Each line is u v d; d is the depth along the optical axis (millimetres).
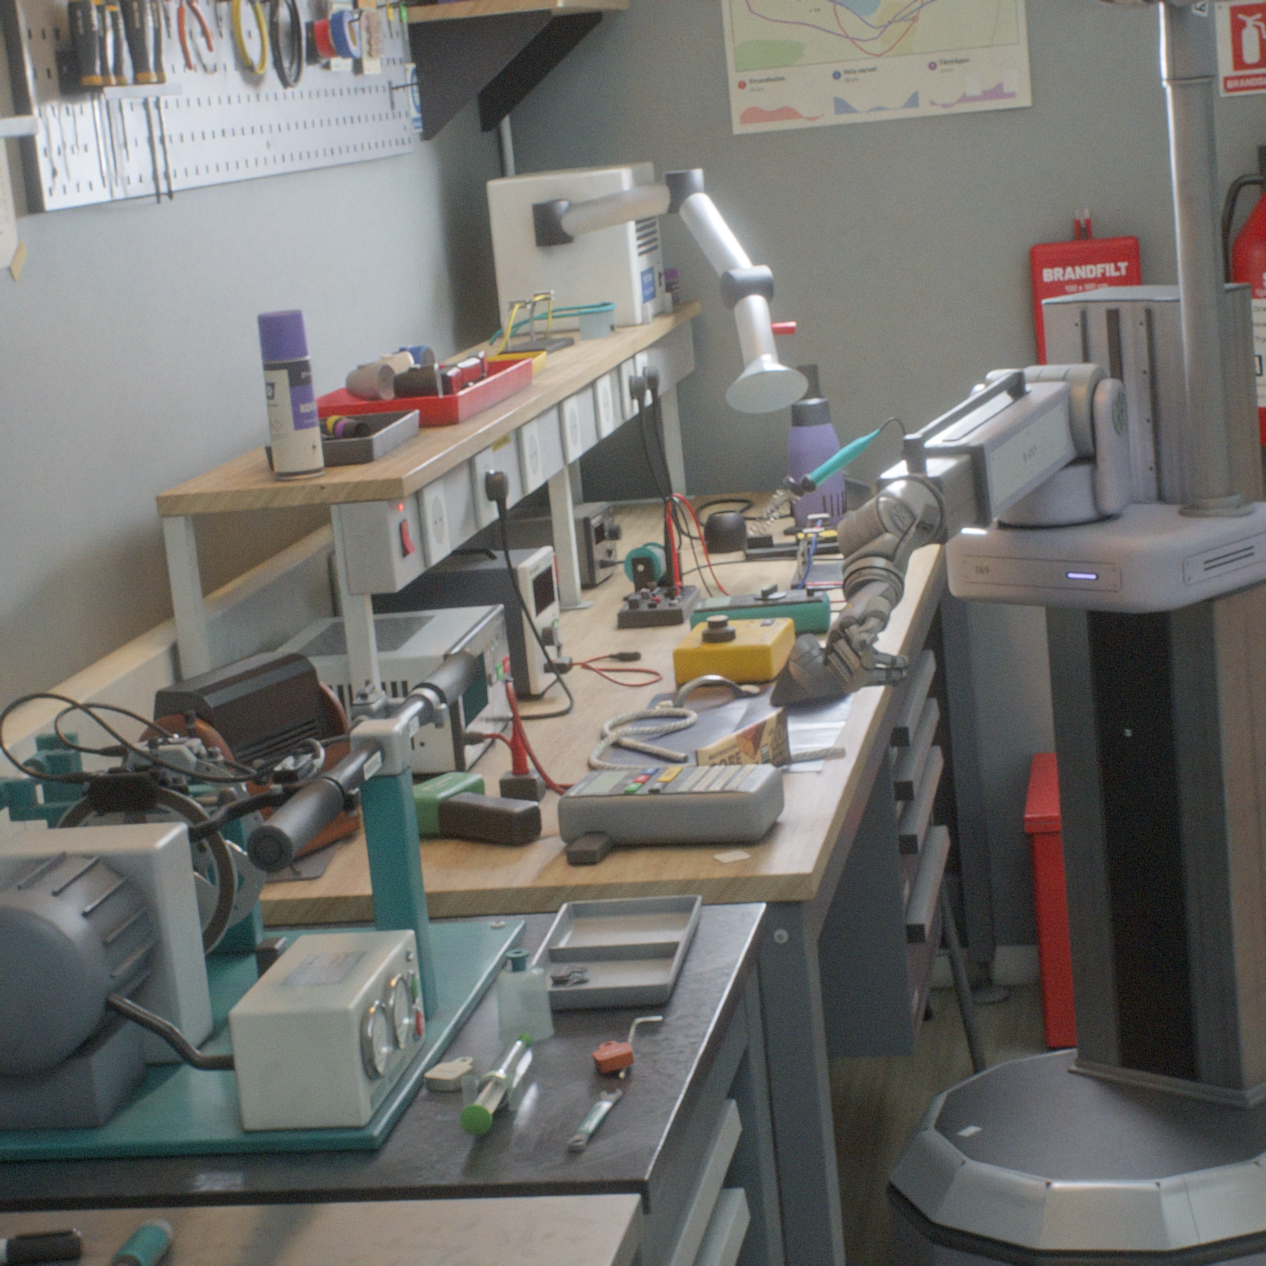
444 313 4453
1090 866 3784
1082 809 3775
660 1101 2024
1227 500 3457
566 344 4180
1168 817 3679
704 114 4853
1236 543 3432
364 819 2186
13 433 2758
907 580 3952
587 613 3944
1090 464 3475
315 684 2821
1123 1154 3565
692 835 2678
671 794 2683
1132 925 3754
